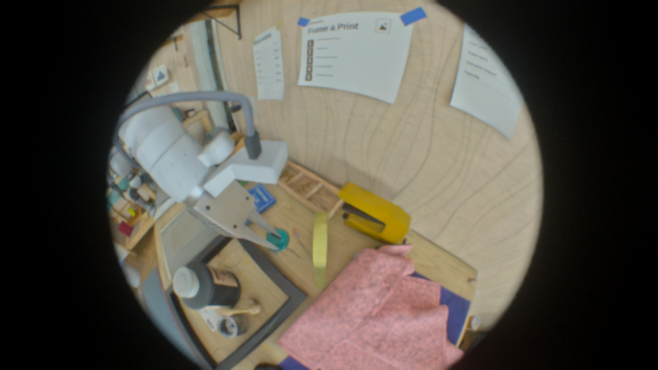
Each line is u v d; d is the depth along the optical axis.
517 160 0.071
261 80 0.312
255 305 0.176
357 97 0.208
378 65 0.147
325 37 0.151
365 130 0.243
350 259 0.268
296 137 0.393
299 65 0.223
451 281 0.202
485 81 0.062
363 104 0.211
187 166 0.097
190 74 0.825
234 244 0.276
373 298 0.180
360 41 0.132
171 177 0.084
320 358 0.124
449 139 0.149
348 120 0.252
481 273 0.191
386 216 0.220
